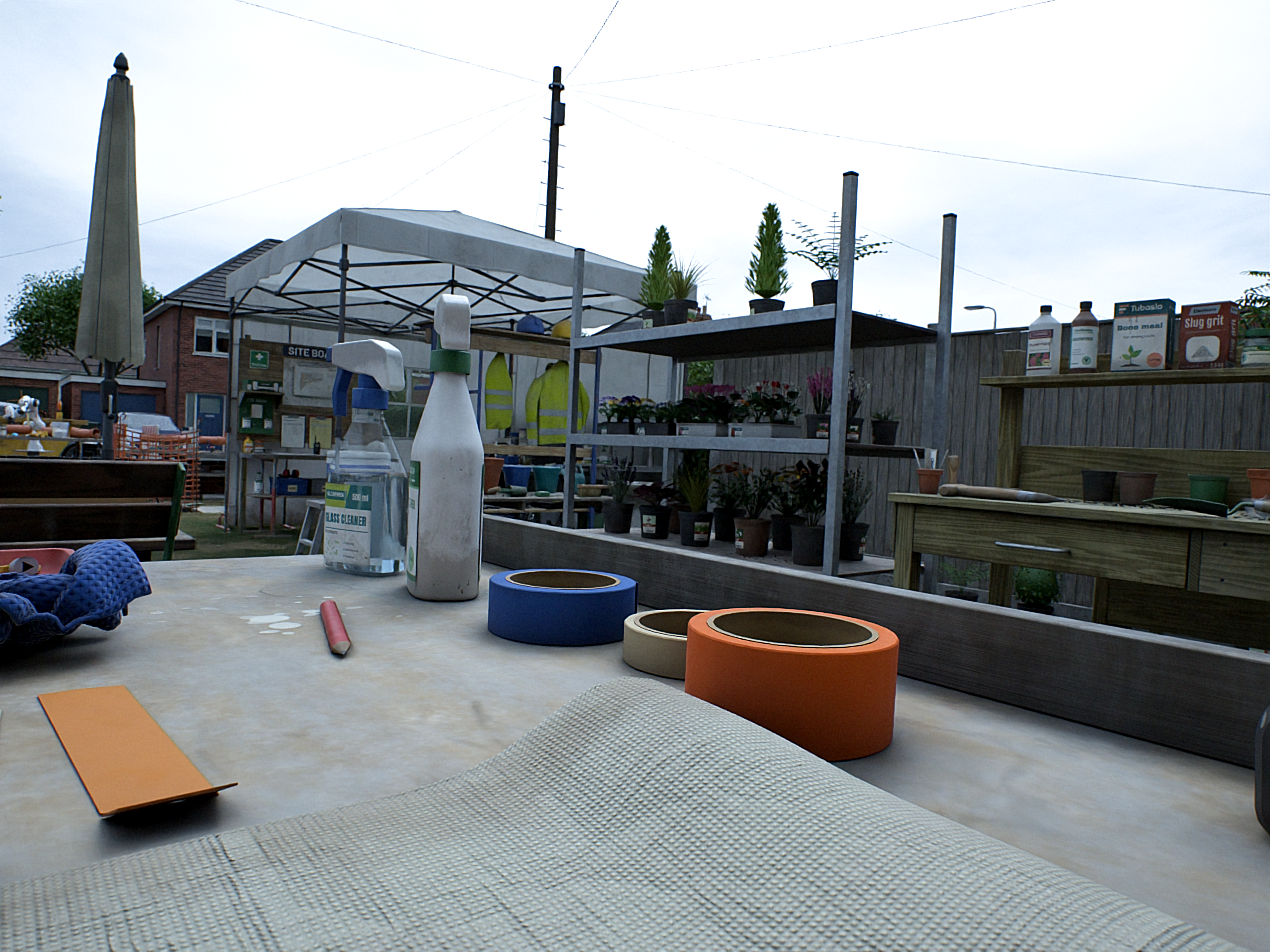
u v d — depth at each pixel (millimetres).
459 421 671
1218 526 1545
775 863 226
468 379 8992
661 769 269
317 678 436
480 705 404
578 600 533
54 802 274
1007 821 296
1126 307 2112
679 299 2929
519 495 4916
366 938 197
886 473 5654
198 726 355
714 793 256
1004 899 208
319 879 220
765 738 293
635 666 484
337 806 285
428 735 359
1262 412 3972
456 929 203
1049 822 296
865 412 5797
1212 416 4139
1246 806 315
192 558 5869
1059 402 4750
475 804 271
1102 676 404
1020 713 428
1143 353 2082
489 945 198
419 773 317
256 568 783
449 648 514
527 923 208
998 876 220
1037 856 269
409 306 8539
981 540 1951
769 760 273
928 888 211
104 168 3243
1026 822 295
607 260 6955
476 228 6758
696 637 379
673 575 656
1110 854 272
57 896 206
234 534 7354
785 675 347
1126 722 395
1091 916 206
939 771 343
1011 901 207
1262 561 1511
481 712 394
